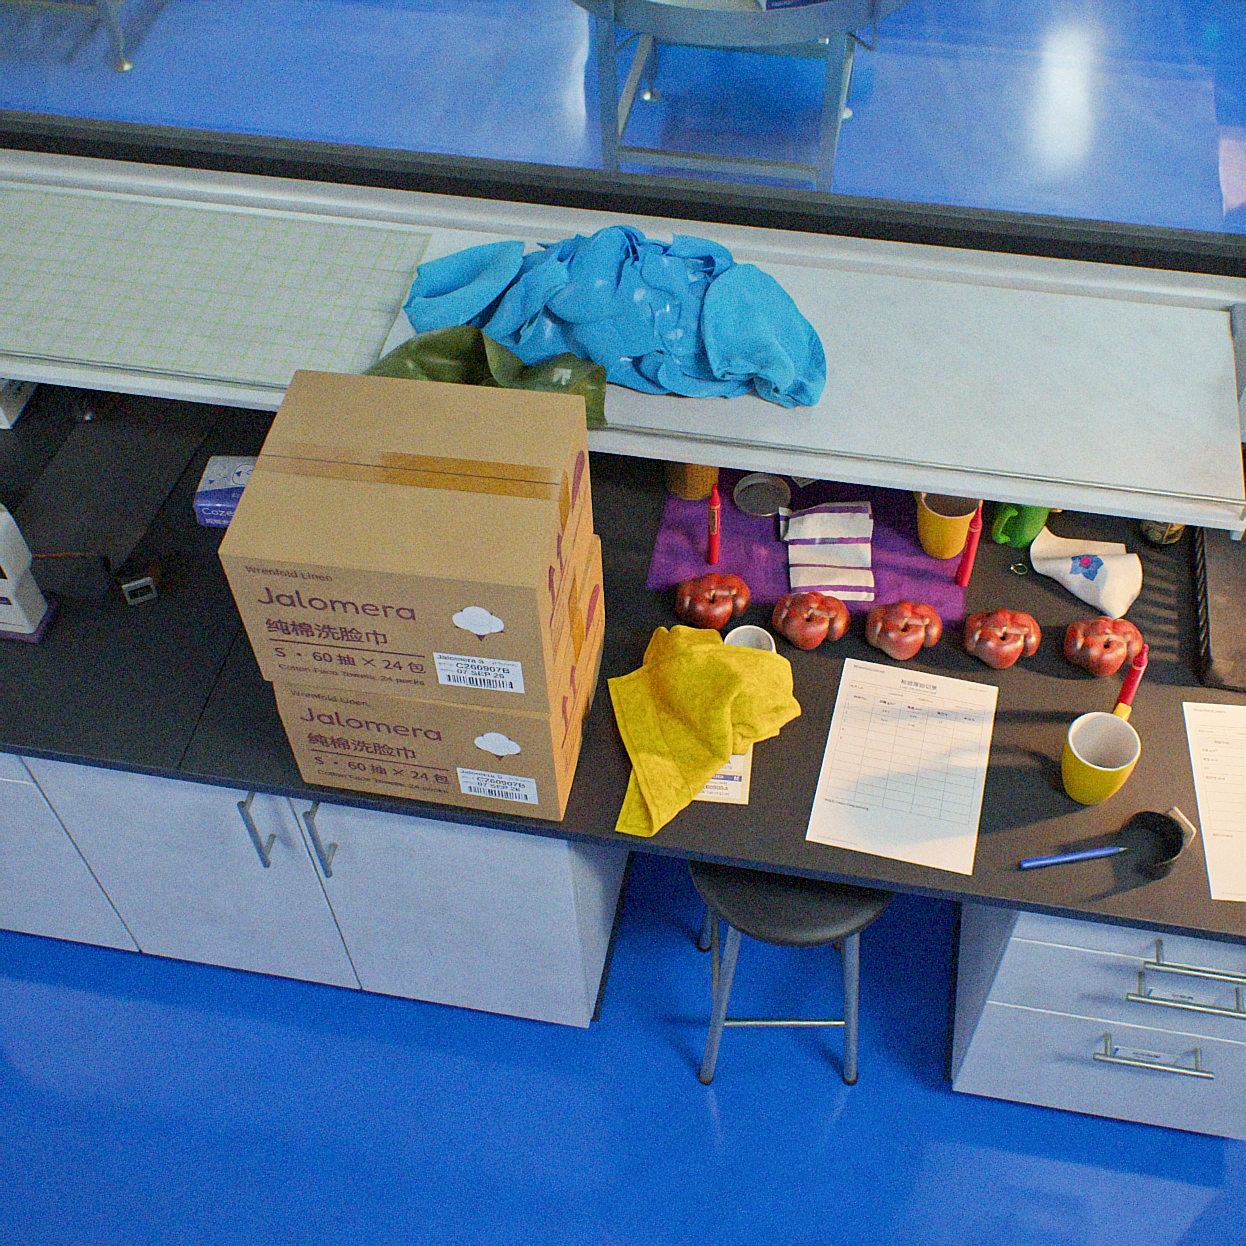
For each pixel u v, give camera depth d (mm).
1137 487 1839
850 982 2349
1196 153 4248
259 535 1636
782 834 1942
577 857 2160
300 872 2287
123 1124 2577
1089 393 1986
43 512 2297
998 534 2175
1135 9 4714
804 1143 2545
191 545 2258
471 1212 2481
